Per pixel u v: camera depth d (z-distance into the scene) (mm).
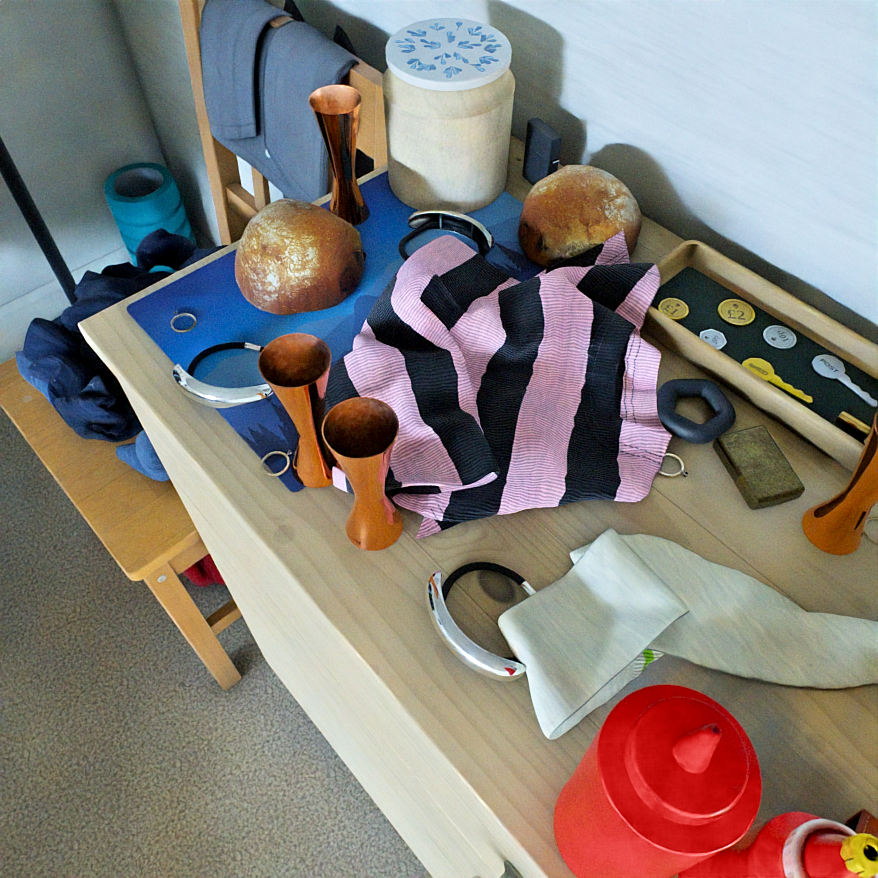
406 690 435
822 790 404
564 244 602
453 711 428
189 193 1627
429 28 631
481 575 477
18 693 1249
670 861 279
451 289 598
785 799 402
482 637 454
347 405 424
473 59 602
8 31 1290
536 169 692
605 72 637
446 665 444
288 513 504
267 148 879
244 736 1209
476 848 562
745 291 611
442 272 597
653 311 577
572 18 632
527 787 405
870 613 462
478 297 607
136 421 982
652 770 267
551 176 628
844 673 430
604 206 604
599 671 428
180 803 1152
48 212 1530
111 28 1397
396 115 622
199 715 1228
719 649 446
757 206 597
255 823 1136
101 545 1408
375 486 439
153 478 913
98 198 1583
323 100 608
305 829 1131
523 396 549
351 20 863
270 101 837
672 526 498
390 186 700
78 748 1199
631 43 602
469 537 493
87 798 1156
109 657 1284
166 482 956
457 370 534
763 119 553
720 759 268
